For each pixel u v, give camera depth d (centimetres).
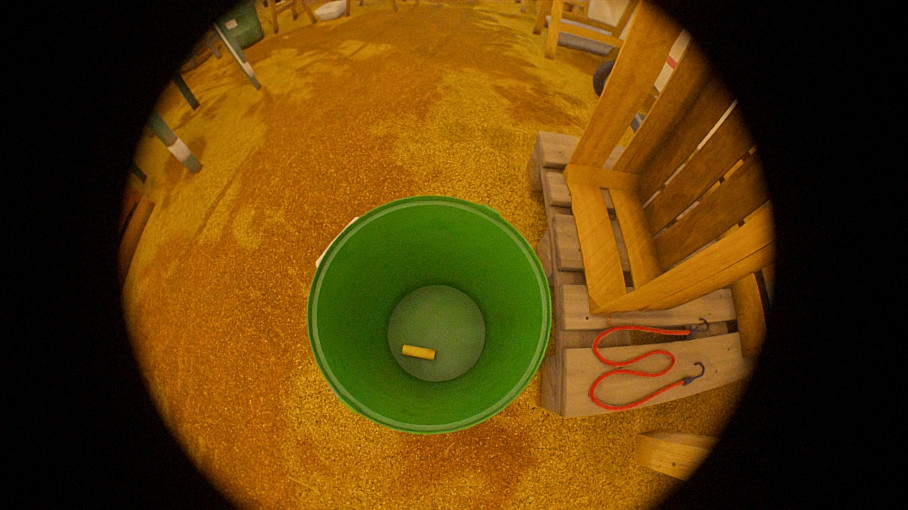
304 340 50.2
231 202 66.0
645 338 49.8
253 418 42.0
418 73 92.2
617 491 35.4
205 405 41.6
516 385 24.7
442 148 72.5
